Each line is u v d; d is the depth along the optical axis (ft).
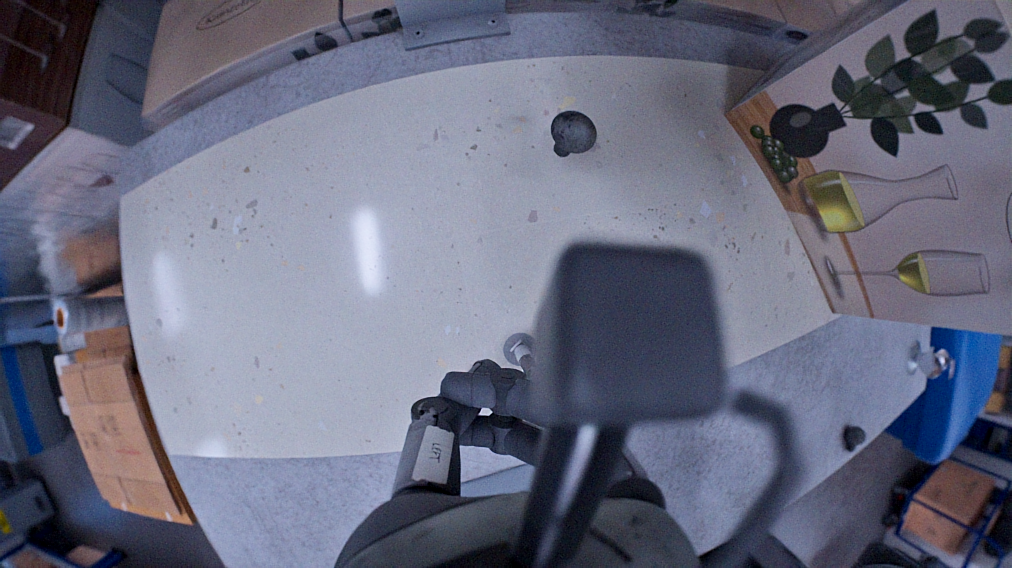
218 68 0.691
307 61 0.730
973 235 0.275
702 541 0.864
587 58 0.773
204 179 0.719
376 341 0.770
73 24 0.404
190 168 0.713
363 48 0.739
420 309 0.773
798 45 0.688
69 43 0.414
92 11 0.458
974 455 3.898
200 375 0.739
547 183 0.779
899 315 0.560
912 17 0.197
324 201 0.749
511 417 0.478
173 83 0.677
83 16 0.430
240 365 0.748
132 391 1.806
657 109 0.789
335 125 0.742
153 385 0.725
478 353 0.785
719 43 0.799
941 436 0.862
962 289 0.337
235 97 0.718
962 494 2.755
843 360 0.878
